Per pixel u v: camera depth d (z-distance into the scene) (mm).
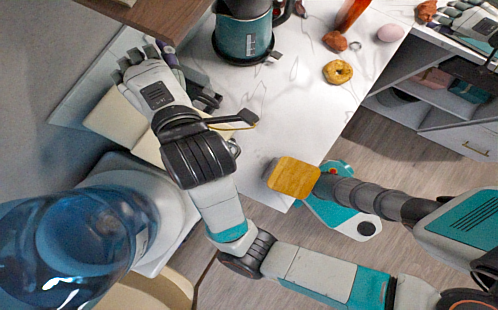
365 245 1620
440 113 1482
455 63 878
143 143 469
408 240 1634
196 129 315
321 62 770
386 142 1682
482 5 574
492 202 477
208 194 320
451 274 1627
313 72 766
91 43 451
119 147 817
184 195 691
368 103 1598
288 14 674
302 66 766
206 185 315
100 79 517
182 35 299
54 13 359
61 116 485
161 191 630
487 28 579
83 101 513
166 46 369
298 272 421
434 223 513
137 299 1109
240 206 379
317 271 415
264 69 761
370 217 1419
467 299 319
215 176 294
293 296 1575
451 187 1675
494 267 333
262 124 746
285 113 752
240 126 743
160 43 368
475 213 474
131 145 498
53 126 498
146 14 286
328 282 397
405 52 1317
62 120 494
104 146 727
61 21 376
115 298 1104
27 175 520
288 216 1615
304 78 763
